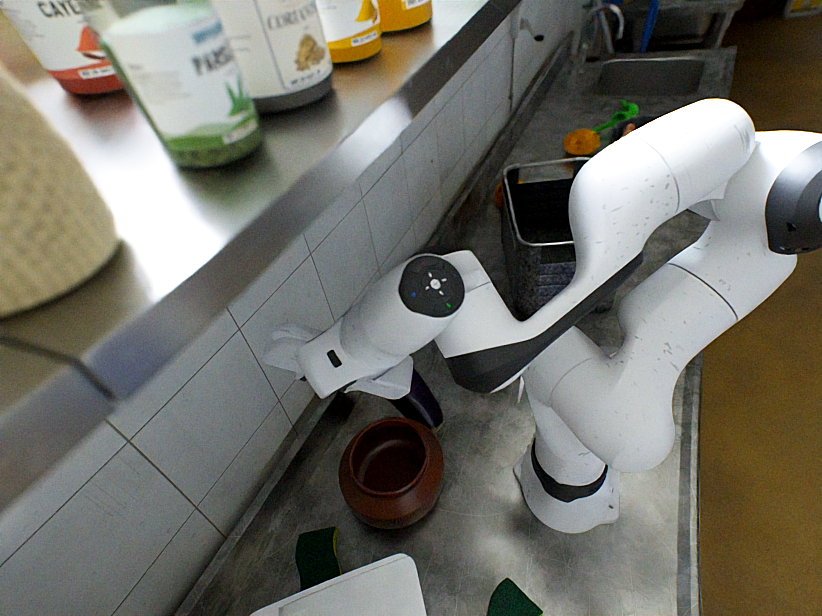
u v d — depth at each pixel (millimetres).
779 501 1749
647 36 2841
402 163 1149
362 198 1016
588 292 539
